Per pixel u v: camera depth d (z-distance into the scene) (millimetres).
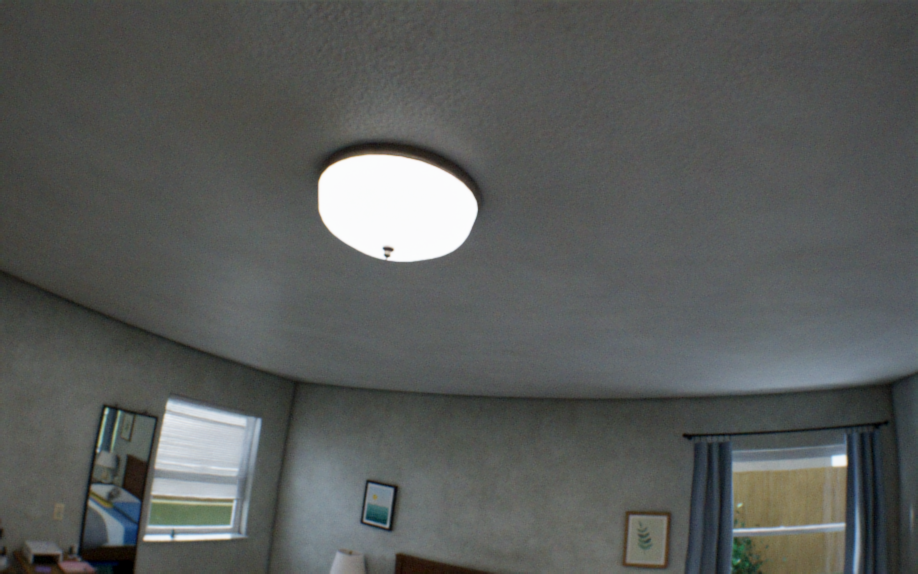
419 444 3473
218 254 1199
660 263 972
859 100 450
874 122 475
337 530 3403
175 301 1814
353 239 769
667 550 2466
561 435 3095
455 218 734
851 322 1223
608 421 3009
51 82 544
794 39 401
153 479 2697
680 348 1646
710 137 578
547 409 3214
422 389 3458
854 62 402
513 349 1864
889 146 507
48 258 1484
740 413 2668
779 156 585
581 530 2756
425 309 1459
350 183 681
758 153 589
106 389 2451
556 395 3090
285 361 3009
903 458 2000
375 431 3667
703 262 943
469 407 3450
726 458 2497
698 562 2261
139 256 1301
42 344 2076
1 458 1713
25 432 1884
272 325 1969
